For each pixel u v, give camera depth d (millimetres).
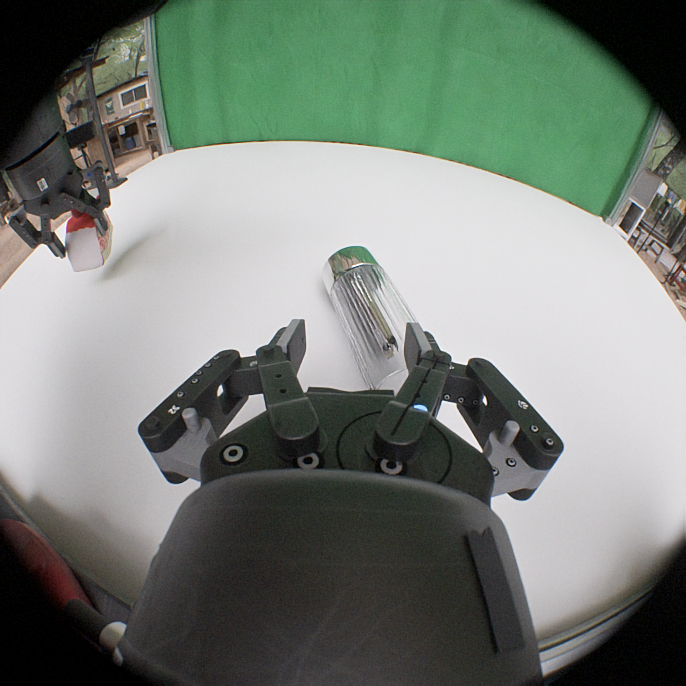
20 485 122
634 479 175
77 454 164
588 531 152
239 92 639
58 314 261
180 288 299
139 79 4420
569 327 310
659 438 203
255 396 224
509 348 277
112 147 4412
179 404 82
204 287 301
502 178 740
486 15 333
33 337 232
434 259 365
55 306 270
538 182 747
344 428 77
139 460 176
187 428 81
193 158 681
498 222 482
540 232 493
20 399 177
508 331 292
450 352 267
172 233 379
